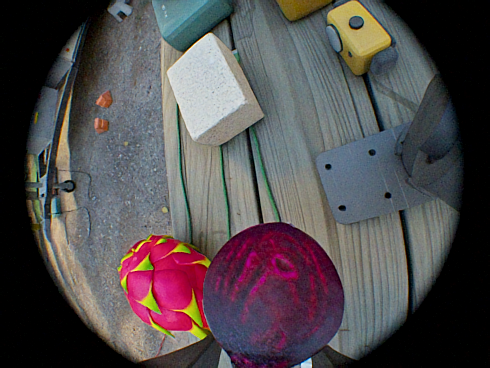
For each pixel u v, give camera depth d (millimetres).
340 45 167
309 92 202
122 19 1978
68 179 2154
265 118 221
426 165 71
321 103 196
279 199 207
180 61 211
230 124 200
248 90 205
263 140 220
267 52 227
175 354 75
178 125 276
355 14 148
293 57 212
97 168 1826
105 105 1795
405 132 145
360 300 164
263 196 214
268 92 222
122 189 1604
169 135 285
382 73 160
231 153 237
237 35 249
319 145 193
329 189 176
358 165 167
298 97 207
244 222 222
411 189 147
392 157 156
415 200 145
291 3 183
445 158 56
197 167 257
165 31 243
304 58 207
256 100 217
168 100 293
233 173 233
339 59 190
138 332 1421
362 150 167
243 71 239
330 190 176
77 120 2181
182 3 232
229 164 237
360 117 179
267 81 224
